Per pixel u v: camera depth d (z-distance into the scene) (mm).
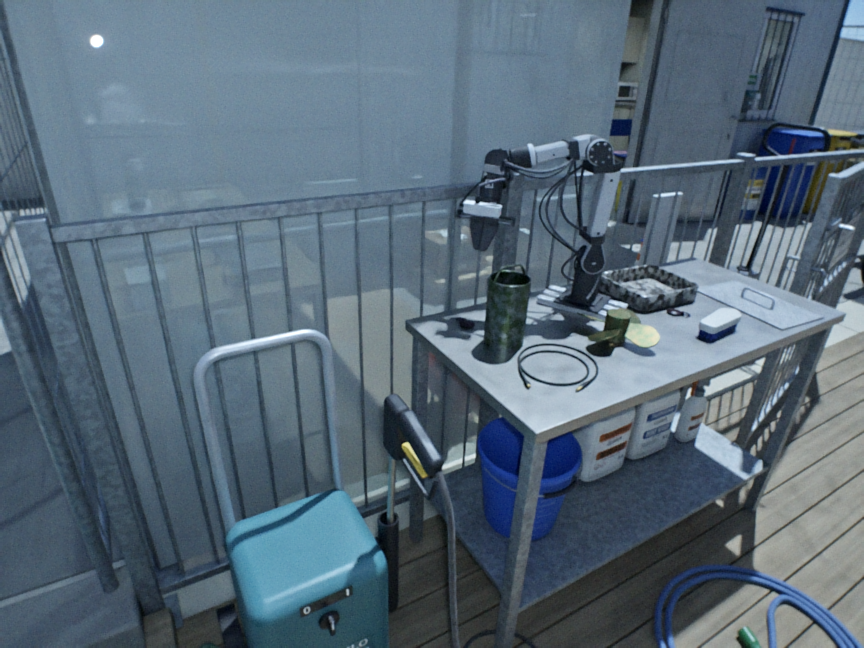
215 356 1027
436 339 1330
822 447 2255
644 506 1632
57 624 1326
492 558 1446
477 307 1506
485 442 1552
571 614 1554
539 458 1076
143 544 1332
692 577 1661
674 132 4962
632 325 1338
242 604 1048
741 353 1316
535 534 1487
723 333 1407
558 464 1577
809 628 1542
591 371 1217
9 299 1029
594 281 1464
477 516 1578
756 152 5988
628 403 1133
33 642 1280
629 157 5080
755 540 1798
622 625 1512
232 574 1149
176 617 1478
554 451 1585
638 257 3550
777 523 1868
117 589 1425
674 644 1448
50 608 1364
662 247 1985
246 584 1056
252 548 1124
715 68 4774
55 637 1295
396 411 991
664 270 1689
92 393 1118
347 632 1136
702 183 5285
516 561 1202
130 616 1357
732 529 1840
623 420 1654
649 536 1534
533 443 1025
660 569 1686
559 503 1457
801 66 5783
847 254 2516
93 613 1359
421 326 1390
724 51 4722
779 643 1468
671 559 1722
